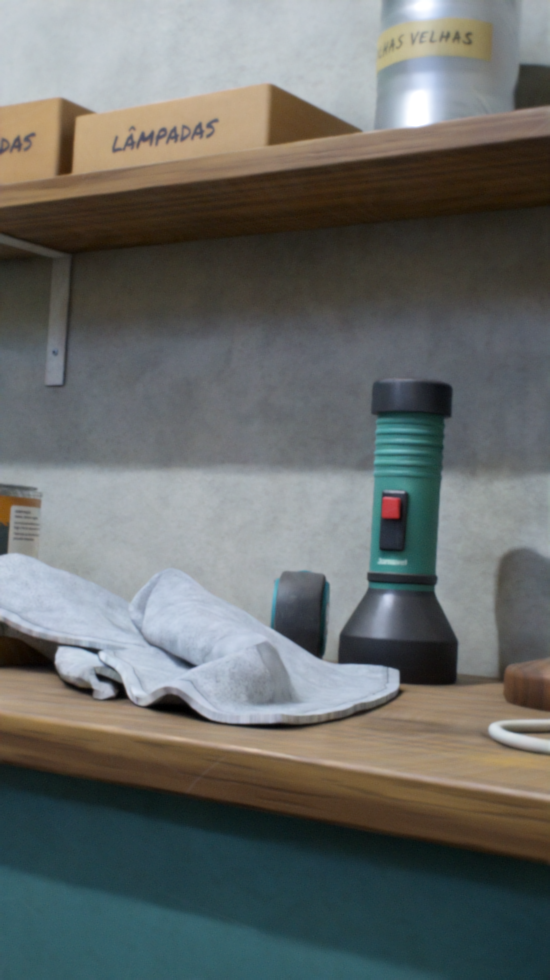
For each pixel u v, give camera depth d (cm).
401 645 91.6
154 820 61.9
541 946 51.4
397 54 96.1
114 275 126.5
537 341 102.7
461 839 51.3
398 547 93.3
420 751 59.0
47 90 132.9
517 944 51.9
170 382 122.0
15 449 132.0
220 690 66.2
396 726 67.6
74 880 64.3
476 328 105.6
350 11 114.0
